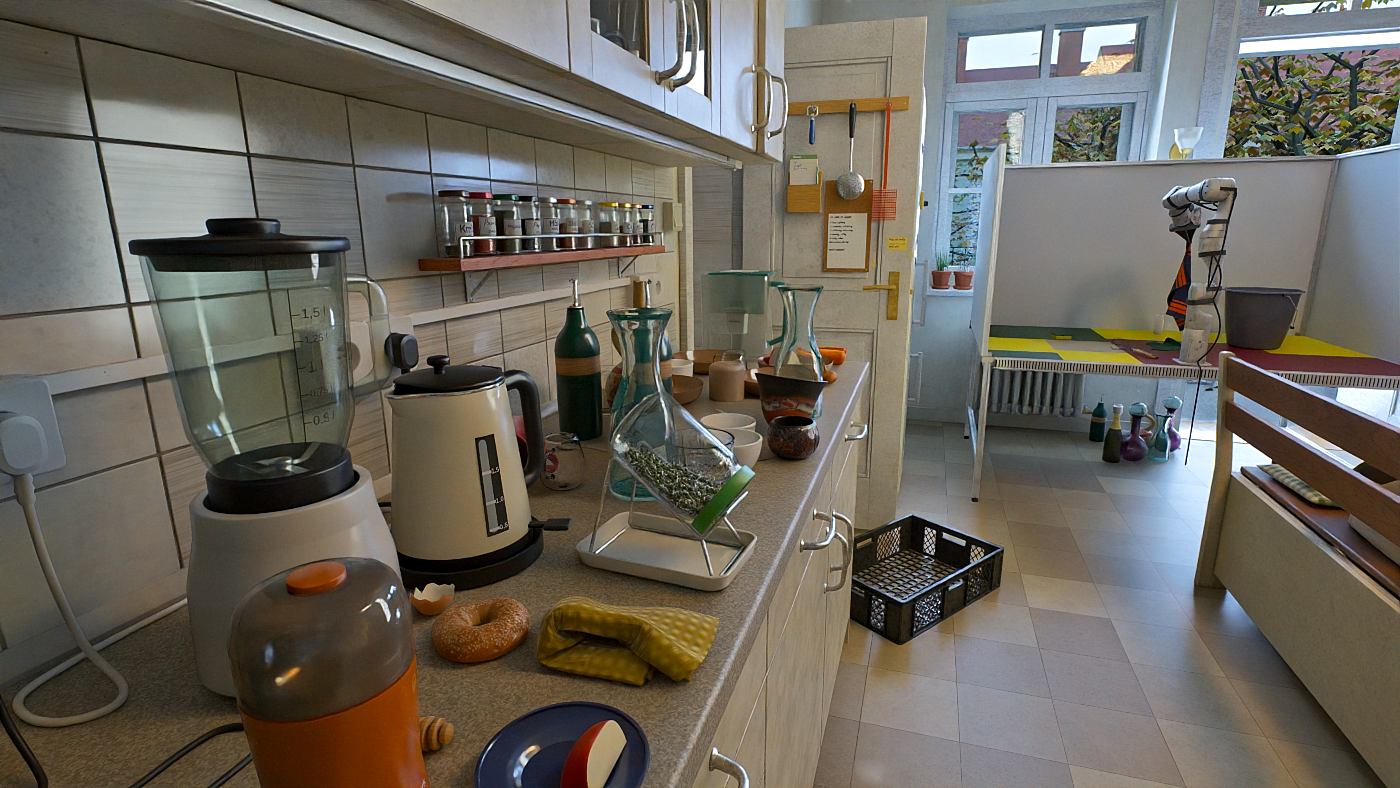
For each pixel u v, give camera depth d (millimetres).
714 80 1279
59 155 602
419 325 1049
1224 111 3783
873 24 2493
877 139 2587
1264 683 1955
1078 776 1631
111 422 656
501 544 761
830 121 2613
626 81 923
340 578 381
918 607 2356
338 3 534
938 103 4210
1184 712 1842
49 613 617
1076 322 3938
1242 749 1709
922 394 4634
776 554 814
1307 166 3447
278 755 359
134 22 576
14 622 593
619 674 581
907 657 2090
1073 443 4138
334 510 564
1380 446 1511
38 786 470
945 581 2253
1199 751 1704
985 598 2419
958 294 4389
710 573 733
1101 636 2188
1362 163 3200
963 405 4568
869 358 2781
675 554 805
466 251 1054
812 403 1255
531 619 681
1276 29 3634
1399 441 1446
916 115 2521
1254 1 3644
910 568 2621
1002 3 4003
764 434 1287
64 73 601
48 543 613
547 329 1407
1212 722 1804
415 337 1043
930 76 4190
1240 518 2286
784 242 2764
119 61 641
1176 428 4208
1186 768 1651
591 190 1553
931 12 4112
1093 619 2284
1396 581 1604
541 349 1390
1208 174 3585
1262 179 3517
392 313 994
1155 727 1788
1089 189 3770
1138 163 3655
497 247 1179
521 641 637
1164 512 3132
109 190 641
